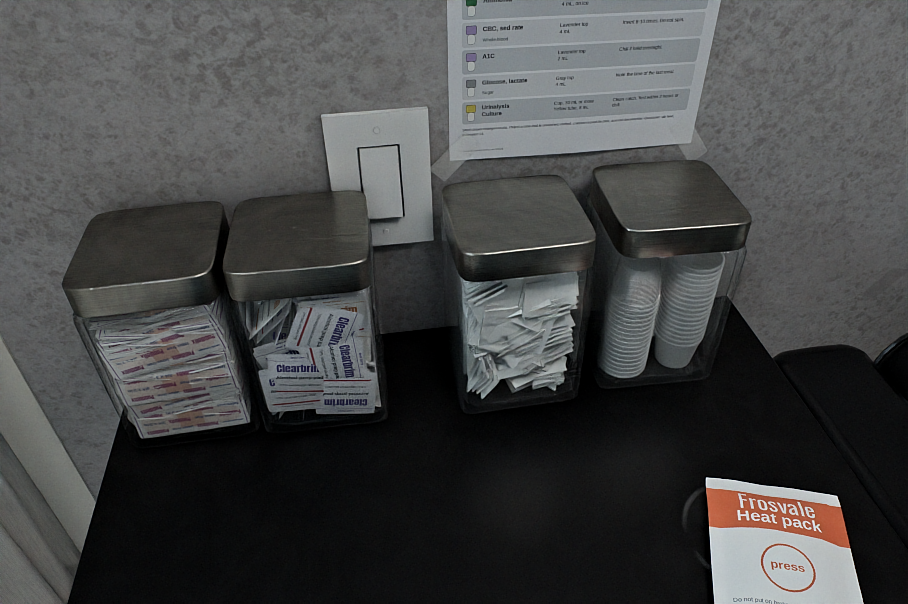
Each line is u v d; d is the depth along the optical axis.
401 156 0.566
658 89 0.568
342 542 0.507
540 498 0.535
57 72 0.489
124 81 0.501
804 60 0.573
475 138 0.572
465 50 0.525
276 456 0.569
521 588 0.477
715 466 0.555
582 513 0.524
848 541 0.490
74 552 0.859
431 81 0.537
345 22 0.499
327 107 0.537
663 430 0.585
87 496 0.771
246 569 0.491
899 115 0.621
